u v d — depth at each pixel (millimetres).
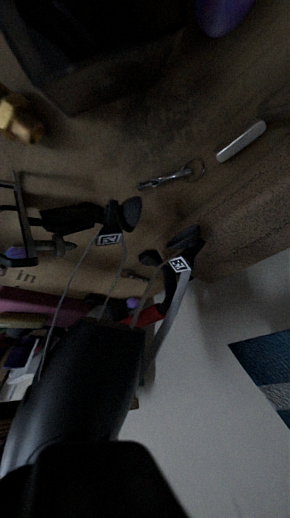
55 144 143
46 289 330
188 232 160
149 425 297
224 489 189
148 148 152
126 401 88
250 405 207
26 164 153
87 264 280
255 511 166
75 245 130
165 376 320
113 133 141
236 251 189
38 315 386
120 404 85
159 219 219
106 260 276
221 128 146
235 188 166
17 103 105
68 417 73
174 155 159
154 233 238
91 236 231
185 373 292
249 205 144
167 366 328
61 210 152
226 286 313
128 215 119
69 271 290
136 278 314
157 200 196
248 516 168
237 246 182
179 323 357
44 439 69
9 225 204
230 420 215
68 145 145
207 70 117
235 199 158
